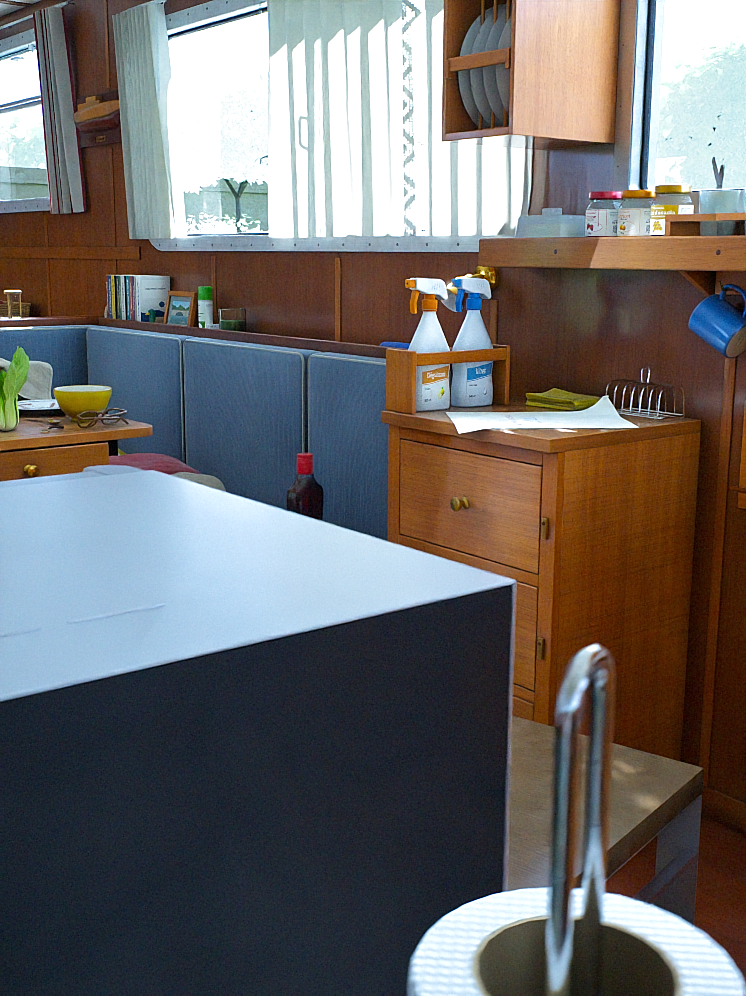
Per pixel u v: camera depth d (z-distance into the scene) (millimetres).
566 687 234
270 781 387
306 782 396
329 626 392
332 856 409
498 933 271
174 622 390
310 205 3201
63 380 3912
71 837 345
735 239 2009
